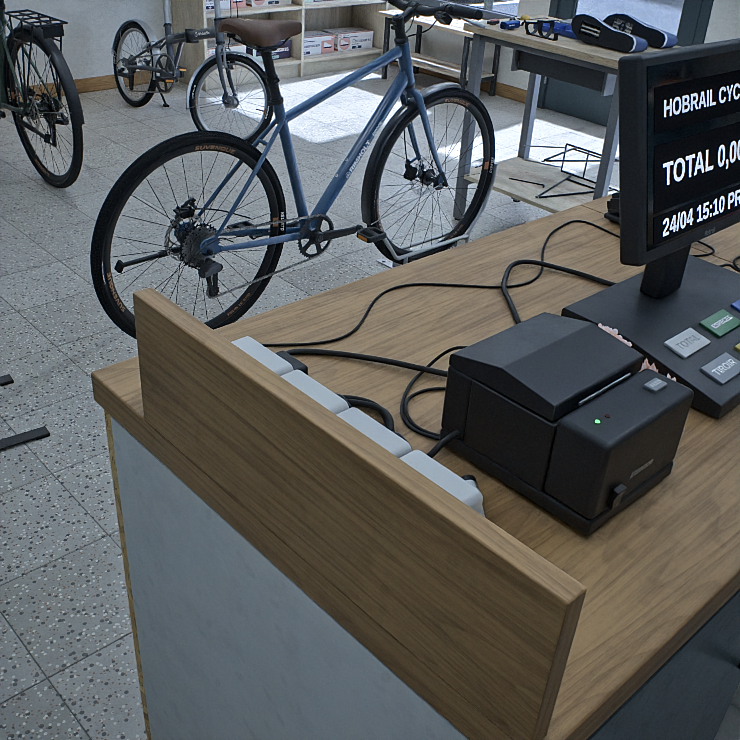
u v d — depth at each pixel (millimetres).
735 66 1033
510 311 1183
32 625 1826
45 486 2211
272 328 1102
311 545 737
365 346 1078
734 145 1068
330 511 696
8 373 2647
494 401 827
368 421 734
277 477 743
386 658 706
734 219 1111
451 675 644
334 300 1178
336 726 816
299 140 4825
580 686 657
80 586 1930
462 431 876
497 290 1236
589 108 5500
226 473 813
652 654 689
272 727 932
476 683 624
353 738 798
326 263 3463
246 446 766
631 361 850
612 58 3087
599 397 808
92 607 1881
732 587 785
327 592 743
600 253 1375
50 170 4192
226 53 4530
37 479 2234
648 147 938
